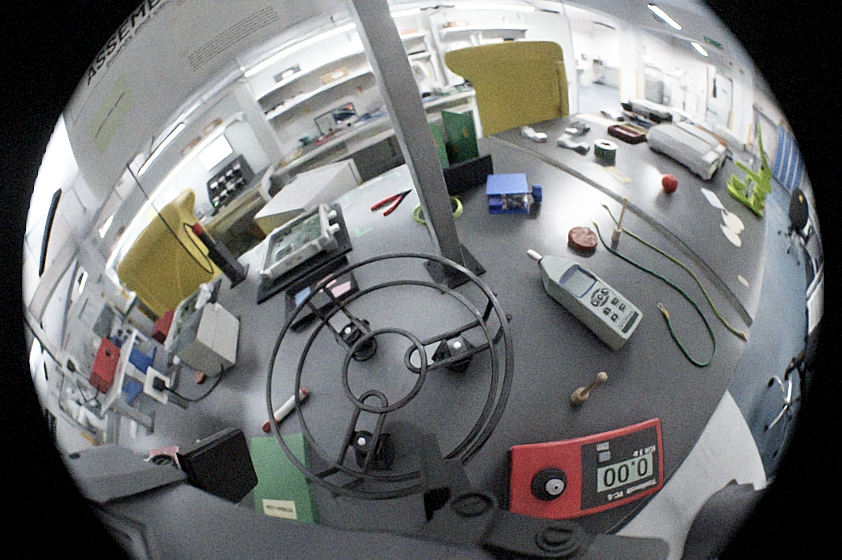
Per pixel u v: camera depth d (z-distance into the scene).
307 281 0.606
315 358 0.465
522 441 0.282
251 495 0.286
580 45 4.602
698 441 0.165
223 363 0.490
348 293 0.531
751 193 0.313
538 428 0.286
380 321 0.481
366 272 0.583
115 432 0.438
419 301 0.486
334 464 0.245
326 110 2.191
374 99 2.305
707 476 0.109
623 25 1.763
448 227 0.415
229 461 0.062
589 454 0.209
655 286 0.344
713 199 0.394
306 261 0.672
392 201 0.767
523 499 0.202
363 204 0.813
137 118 0.104
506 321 0.261
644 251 0.397
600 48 4.412
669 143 0.544
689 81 2.185
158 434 0.407
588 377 0.305
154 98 0.106
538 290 0.426
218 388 0.478
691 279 0.314
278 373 0.463
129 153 0.125
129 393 0.590
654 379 0.256
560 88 0.936
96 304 2.809
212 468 0.051
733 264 0.268
